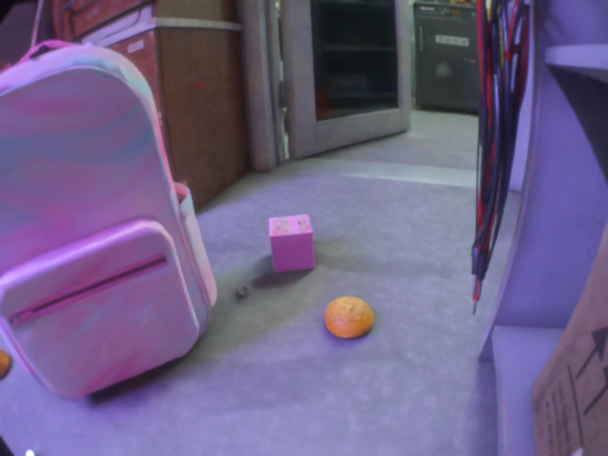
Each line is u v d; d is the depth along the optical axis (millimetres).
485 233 291
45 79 227
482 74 239
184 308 390
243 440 323
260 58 987
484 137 266
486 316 480
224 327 499
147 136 329
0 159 217
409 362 420
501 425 250
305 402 374
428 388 376
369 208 861
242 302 553
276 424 345
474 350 422
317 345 462
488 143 279
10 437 235
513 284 339
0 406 276
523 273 329
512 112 256
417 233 734
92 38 667
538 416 226
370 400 371
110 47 649
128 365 358
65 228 298
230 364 431
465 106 2341
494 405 332
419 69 2318
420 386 381
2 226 239
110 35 632
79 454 261
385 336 469
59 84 239
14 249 257
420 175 1063
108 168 310
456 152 1345
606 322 158
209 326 501
